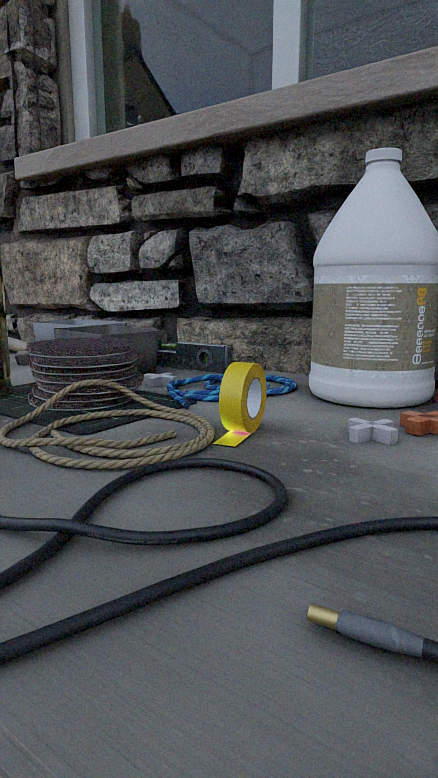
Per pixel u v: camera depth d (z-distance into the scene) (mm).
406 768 151
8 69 1286
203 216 1003
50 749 157
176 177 1035
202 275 1022
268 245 923
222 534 285
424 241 553
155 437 461
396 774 149
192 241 1019
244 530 293
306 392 681
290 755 155
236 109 870
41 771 150
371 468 399
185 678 186
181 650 200
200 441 443
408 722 167
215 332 1020
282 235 903
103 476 382
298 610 225
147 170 1055
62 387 562
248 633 210
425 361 585
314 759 154
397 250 546
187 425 521
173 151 1005
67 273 1295
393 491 354
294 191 866
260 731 164
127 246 1129
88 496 346
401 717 169
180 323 1083
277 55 988
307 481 372
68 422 512
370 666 192
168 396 646
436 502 336
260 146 898
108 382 562
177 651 199
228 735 162
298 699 176
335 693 179
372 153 586
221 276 990
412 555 270
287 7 961
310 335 904
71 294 1300
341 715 170
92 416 532
